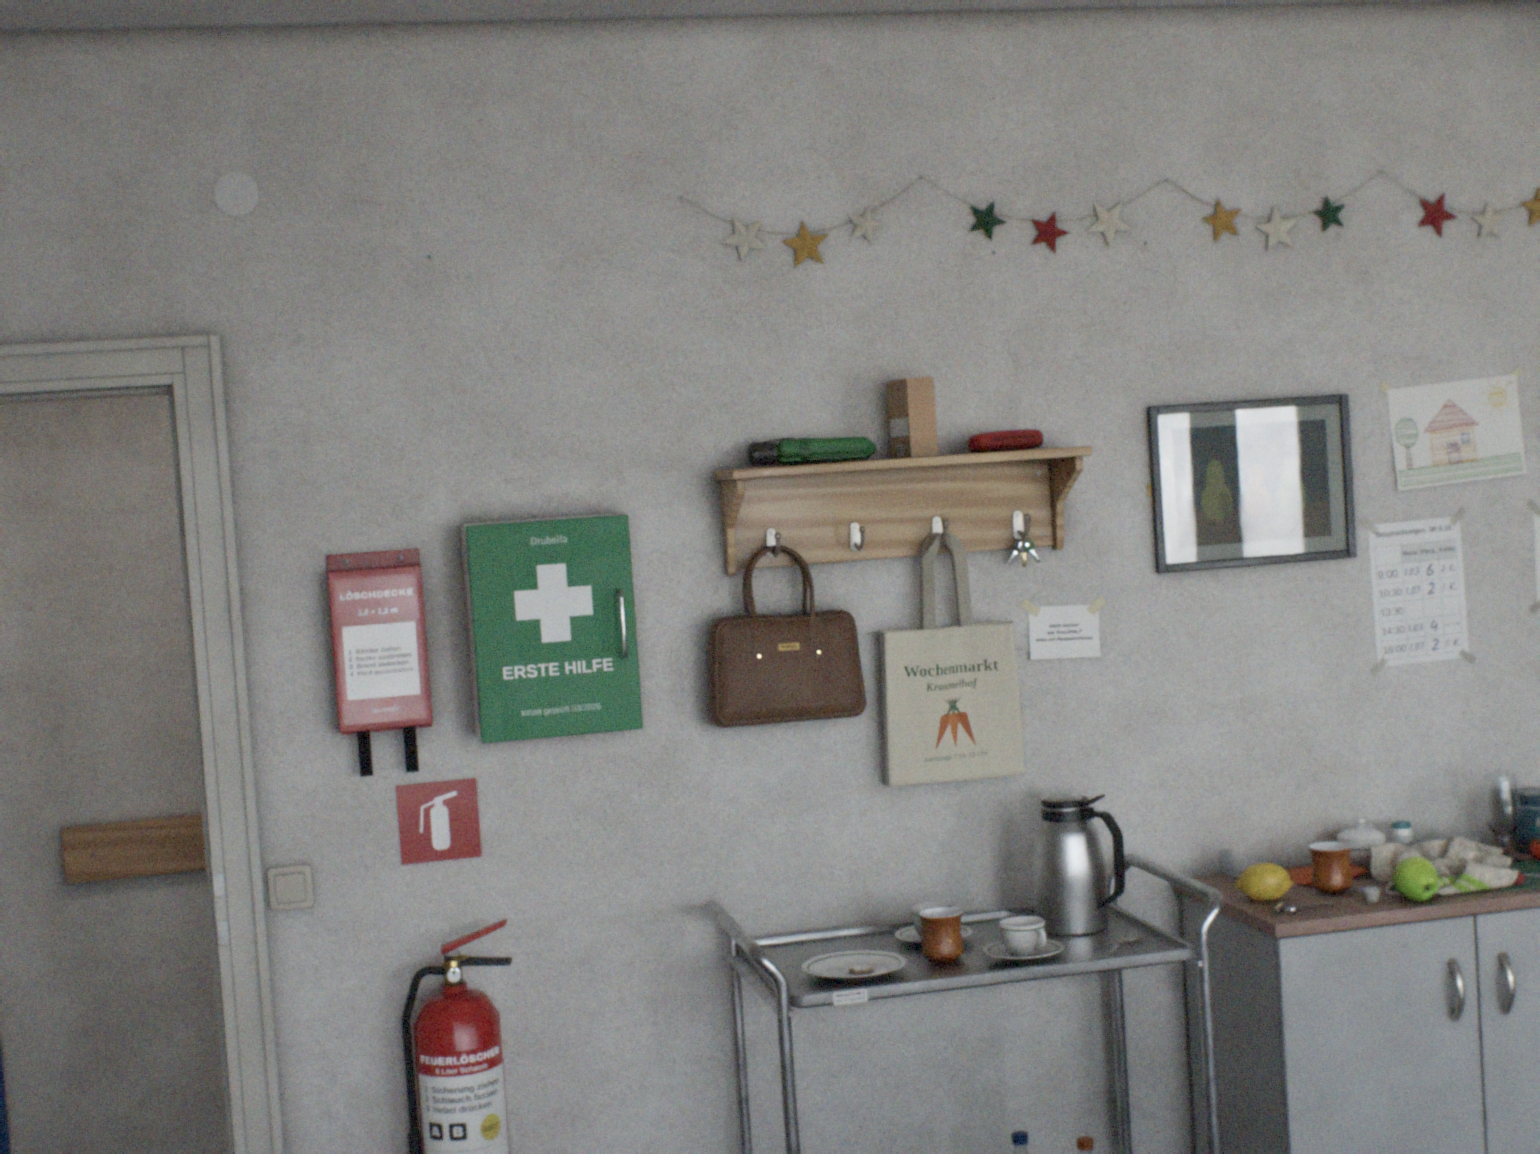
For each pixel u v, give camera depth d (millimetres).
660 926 4073
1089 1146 3900
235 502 3875
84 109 3795
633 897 4059
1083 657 4238
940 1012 4200
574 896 4035
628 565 3892
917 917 3977
